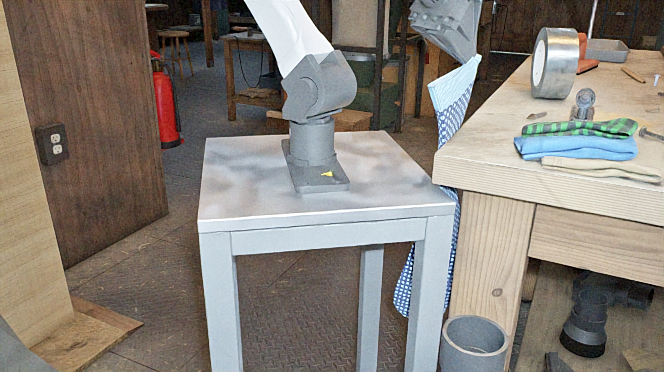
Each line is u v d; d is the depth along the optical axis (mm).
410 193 655
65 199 1902
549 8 7020
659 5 6390
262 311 1745
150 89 2178
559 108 830
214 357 651
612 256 601
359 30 3150
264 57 6729
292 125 704
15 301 1465
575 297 1379
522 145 617
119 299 1795
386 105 3404
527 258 691
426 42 3749
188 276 1936
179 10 8202
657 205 524
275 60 4270
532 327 1281
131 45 2046
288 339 1614
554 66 825
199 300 1797
